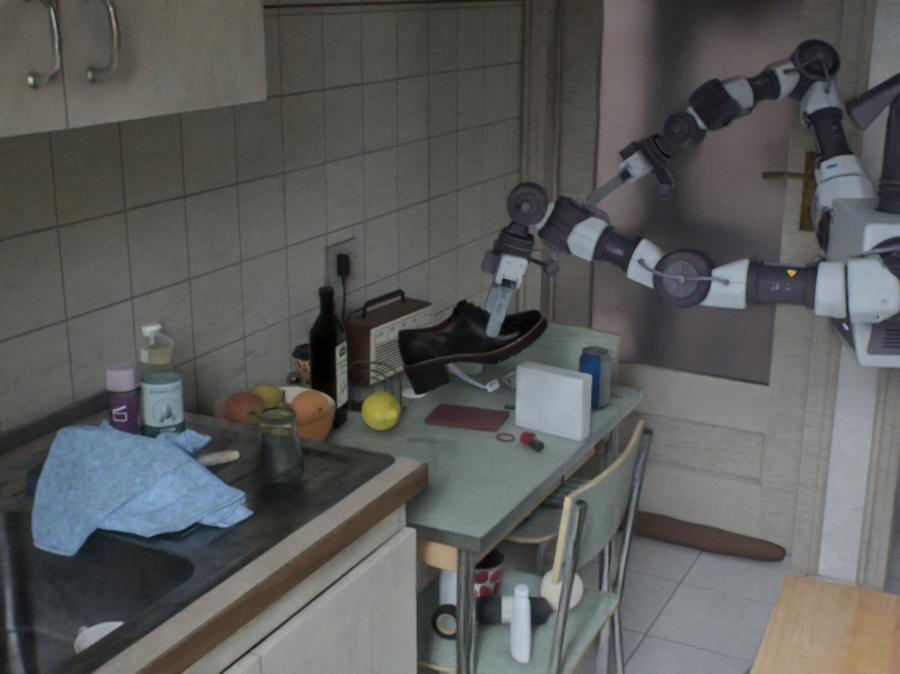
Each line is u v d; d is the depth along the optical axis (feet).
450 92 9.713
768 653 3.997
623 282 11.360
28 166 5.841
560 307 11.670
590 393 7.392
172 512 5.116
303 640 5.102
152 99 4.991
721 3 10.289
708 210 10.800
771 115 10.331
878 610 4.274
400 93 8.990
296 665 5.078
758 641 9.753
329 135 8.198
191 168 6.941
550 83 10.949
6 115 4.315
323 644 5.260
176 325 7.010
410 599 5.983
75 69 4.584
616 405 8.021
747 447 11.184
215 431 6.193
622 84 10.878
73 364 6.297
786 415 10.882
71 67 4.564
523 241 6.645
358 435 7.469
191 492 5.199
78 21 4.565
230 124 7.210
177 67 5.104
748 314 10.871
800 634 4.114
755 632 9.888
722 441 11.285
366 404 7.484
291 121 7.773
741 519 11.345
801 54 7.645
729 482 11.307
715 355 11.116
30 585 5.305
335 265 8.437
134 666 4.074
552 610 7.332
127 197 6.494
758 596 10.465
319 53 7.957
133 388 5.678
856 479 10.484
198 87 5.244
